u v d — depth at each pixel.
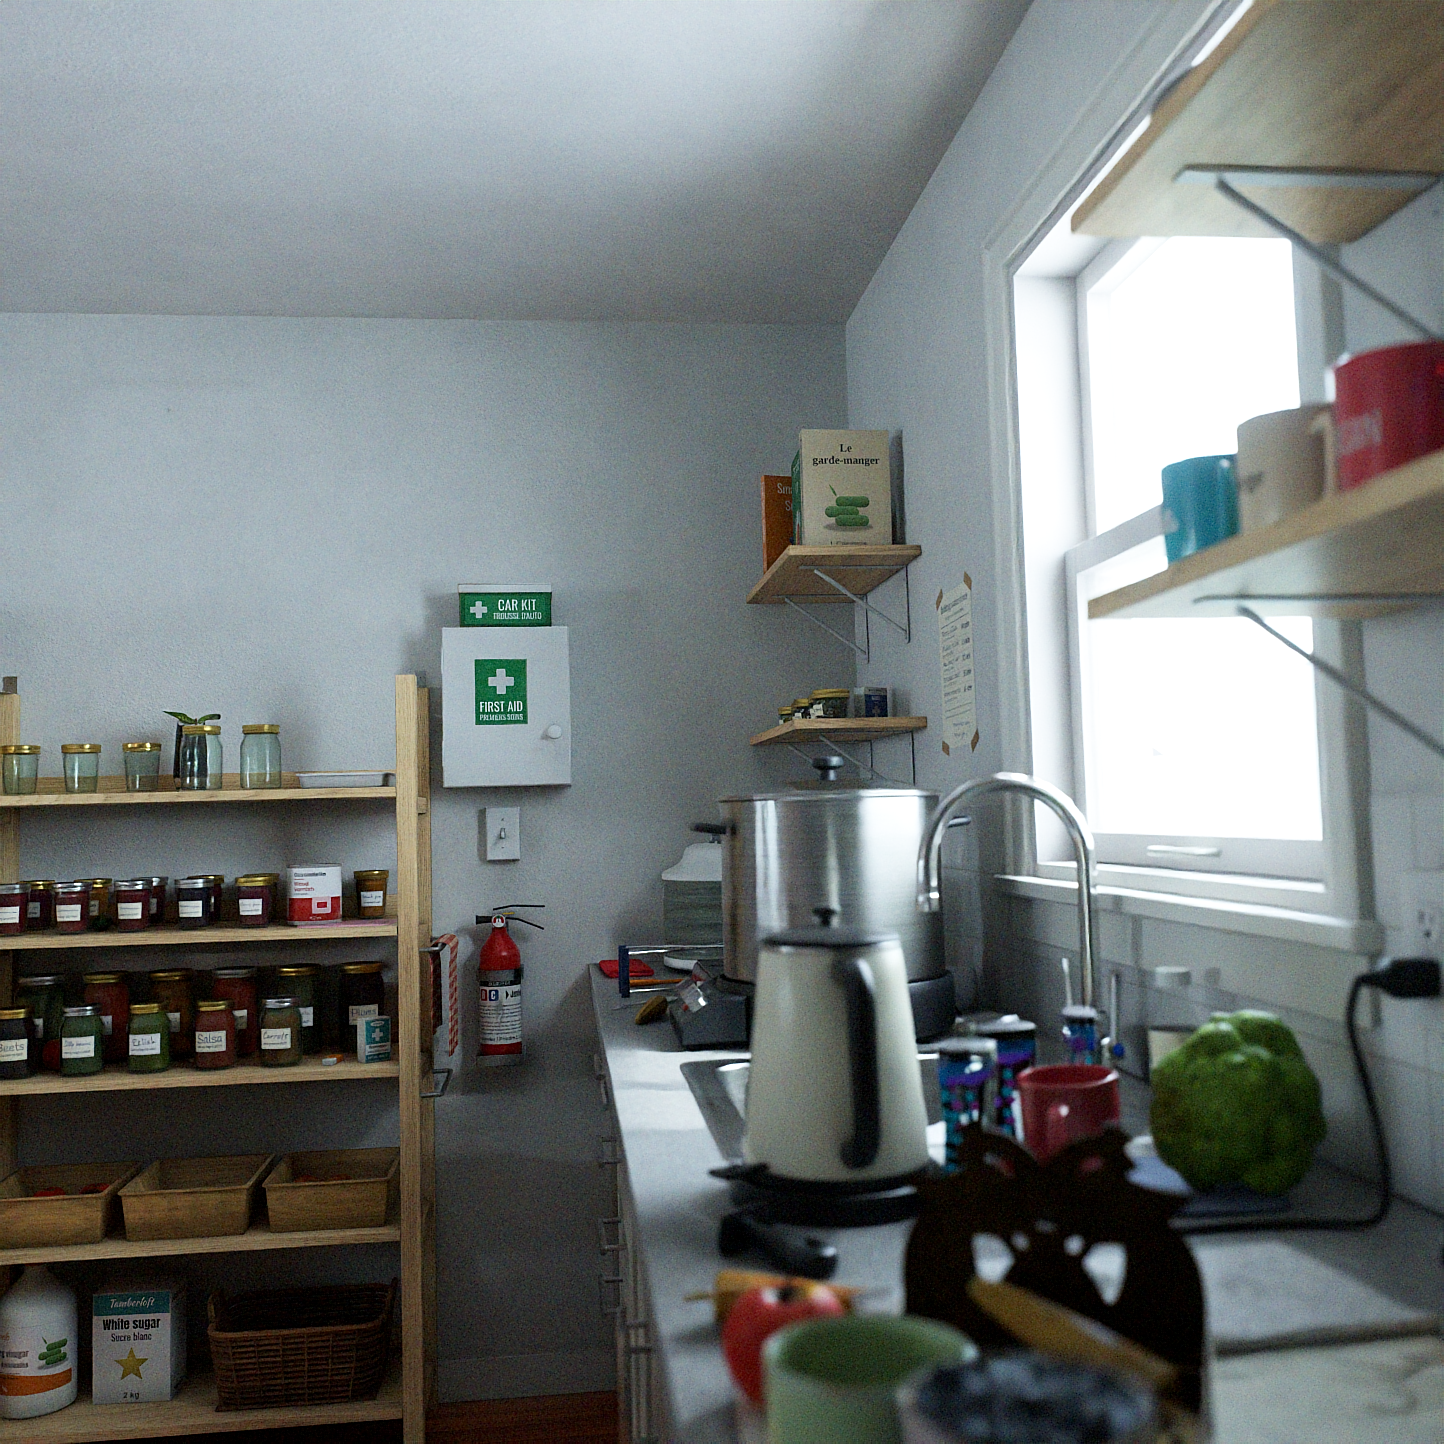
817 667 3.187
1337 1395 0.762
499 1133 3.036
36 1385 2.671
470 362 3.143
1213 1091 1.124
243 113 2.211
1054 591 2.042
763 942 1.182
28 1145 2.925
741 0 1.938
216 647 3.038
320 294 2.978
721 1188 1.215
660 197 2.551
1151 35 1.547
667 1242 1.067
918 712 2.655
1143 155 1.017
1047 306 2.071
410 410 3.121
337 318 3.116
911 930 1.918
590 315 3.145
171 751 3.012
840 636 3.066
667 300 3.065
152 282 2.888
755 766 3.155
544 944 3.075
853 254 2.837
